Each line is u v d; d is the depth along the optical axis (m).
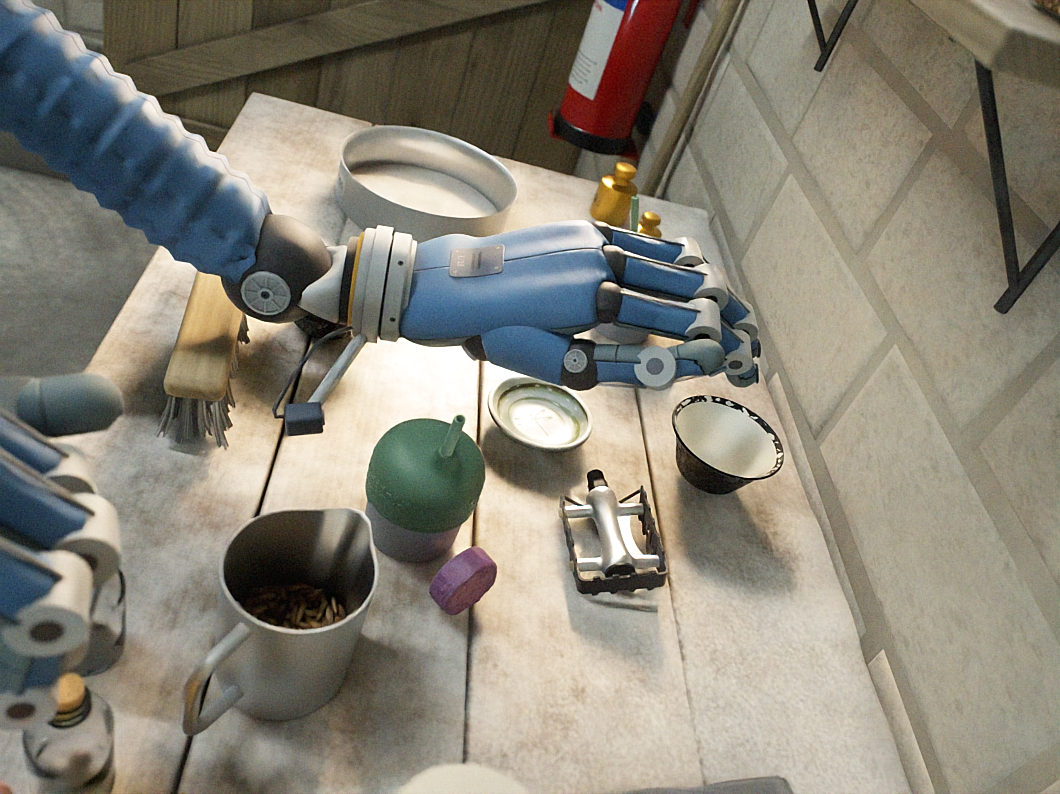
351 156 1.018
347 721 0.528
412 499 0.580
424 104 2.174
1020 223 0.640
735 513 0.773
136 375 0.694
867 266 0.829
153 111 0.582
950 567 0.632
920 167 0.779
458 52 2.091
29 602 0.294
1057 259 0.598
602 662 0.613
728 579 0.709
